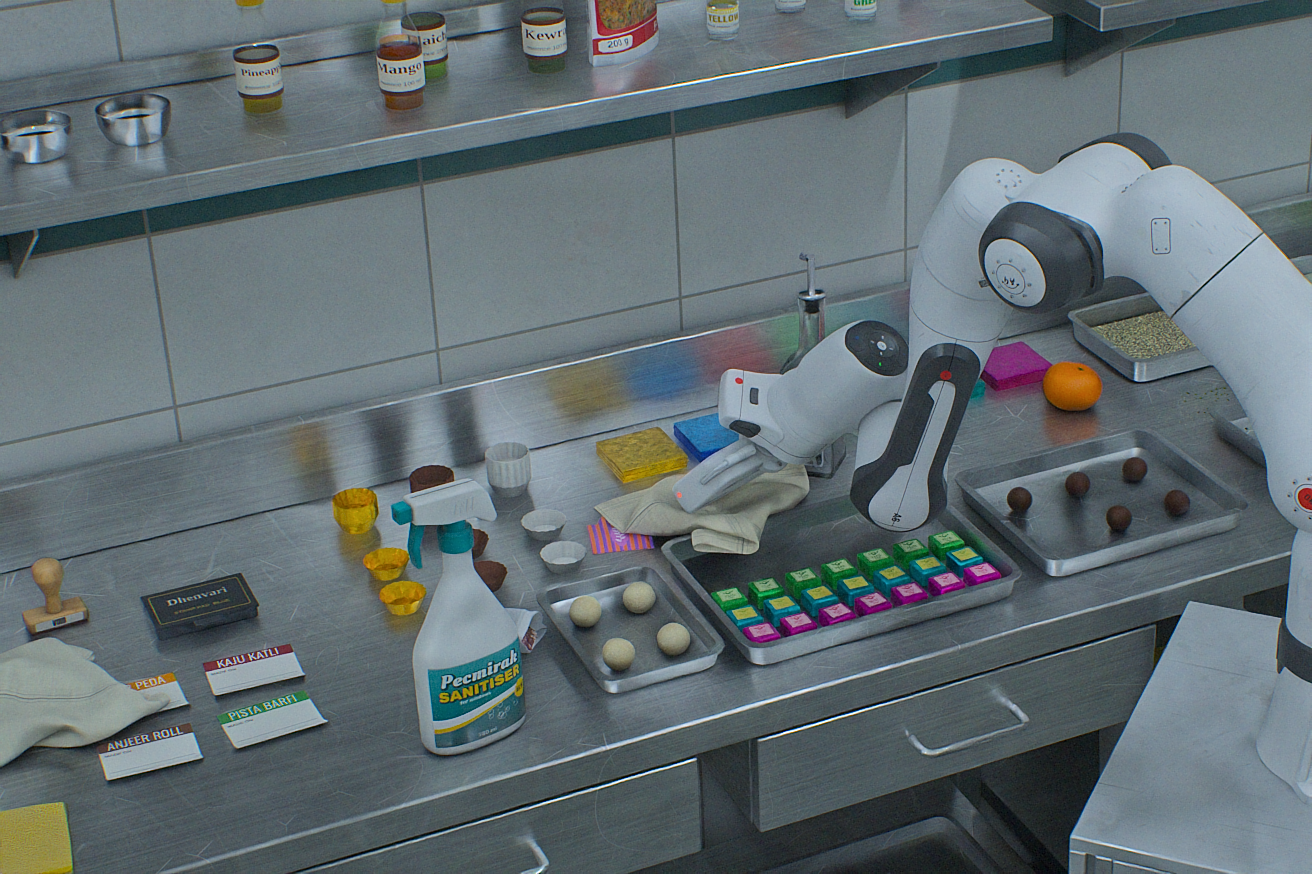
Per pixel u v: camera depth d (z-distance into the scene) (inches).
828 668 97.47
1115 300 123.36
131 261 102.50
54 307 101.92
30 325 101.82
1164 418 115.25
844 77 101.47
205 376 106.18
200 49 99.57
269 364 107.24
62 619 101.02
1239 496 106.28
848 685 96.99
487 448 112.81
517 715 93.73
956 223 91.61
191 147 93.41
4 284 100.59
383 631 100.55
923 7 105.95
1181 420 115.04
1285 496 83.36
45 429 104.08
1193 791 90.74
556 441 114.24
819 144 114.42
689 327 115.71
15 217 89.07
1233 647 99.08
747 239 114.98
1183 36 120.71
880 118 115.24
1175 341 121.04
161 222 102.32
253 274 105.09
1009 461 109.45
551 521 107.73
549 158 108.74
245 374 106.95
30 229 89.51
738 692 96.13
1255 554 104.36
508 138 96.13
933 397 95.68
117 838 88.83
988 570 101.99
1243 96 123.92
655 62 100.59
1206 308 85.21
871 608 99.69
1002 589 101.07
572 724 94.47
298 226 105.03
